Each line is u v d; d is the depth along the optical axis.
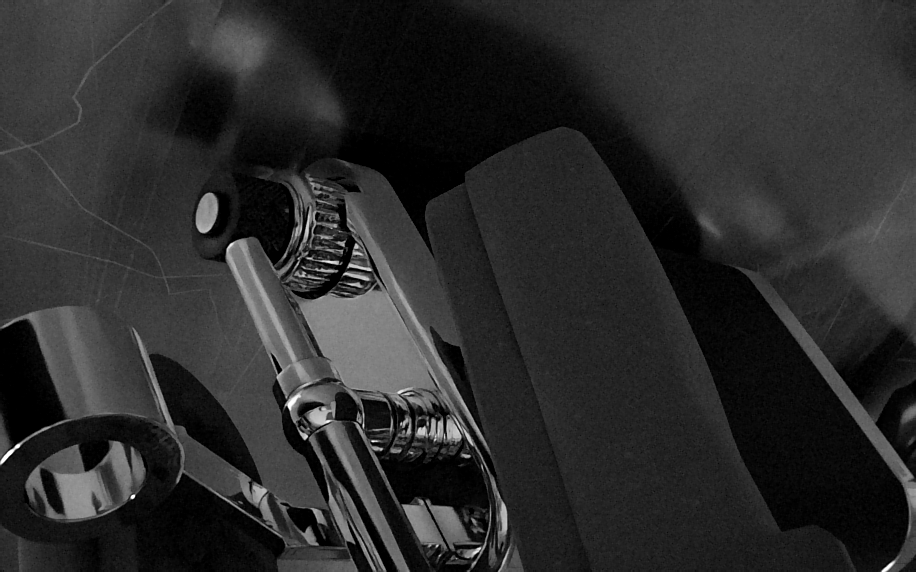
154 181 0.099
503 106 0.110
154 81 0.092
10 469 0.063
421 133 0.109
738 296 0.130
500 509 0.081
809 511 0.106
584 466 0.062
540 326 0.069
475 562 0.082
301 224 0.095
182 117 0.096
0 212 0.095
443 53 0.103
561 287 0.070
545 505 0.063
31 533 0.068
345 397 0.082
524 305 0.071
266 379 0.124
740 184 0.134
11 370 0.065
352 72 0.100
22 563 0.078
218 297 0.112
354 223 0.096
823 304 0.161
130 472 0.070
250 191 0.093
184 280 0.109
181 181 0.101
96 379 0.065
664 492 0.059
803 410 0.118
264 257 0.091
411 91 0.105
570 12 0.106
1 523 0.066
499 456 0.066
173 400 0.088
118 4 0.086
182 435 0.079
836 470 0.113
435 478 0.087
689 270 0.127
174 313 0.111
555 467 0.064
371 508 0.077
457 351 0.089
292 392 0.083
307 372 0.083
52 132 0.091
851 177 0.143
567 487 0.062
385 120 0.106
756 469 0.103
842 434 0.120
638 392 0.064
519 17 0.104
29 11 0.083
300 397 0.082
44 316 0.067
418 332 0.089
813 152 0.136
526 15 0.104
